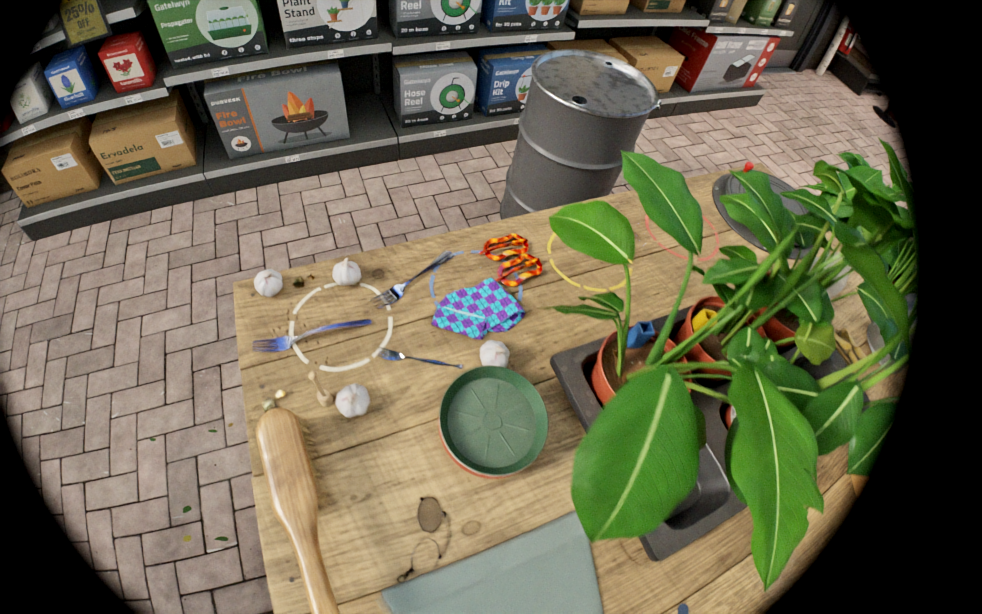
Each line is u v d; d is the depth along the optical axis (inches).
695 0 89.29
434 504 21.94
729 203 21.79
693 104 105.10
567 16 79.48
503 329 28.56
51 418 49.83
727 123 107.06
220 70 61.37
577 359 25.44
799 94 125.54
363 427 24.20
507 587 19.57
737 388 12.11
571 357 25.49
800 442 11.57
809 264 25.02
